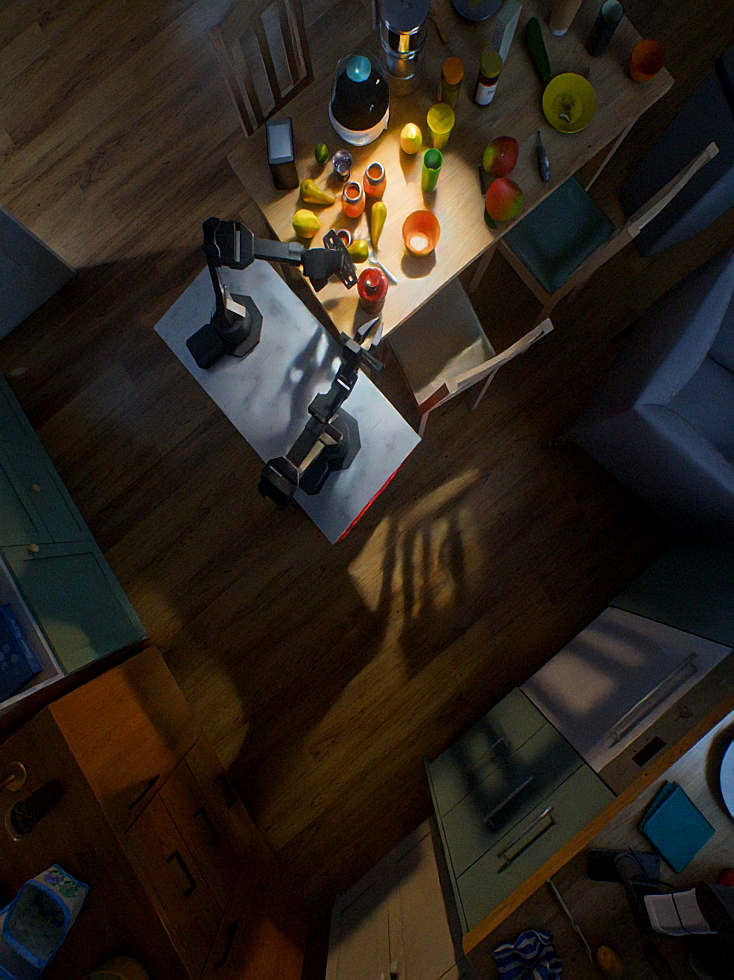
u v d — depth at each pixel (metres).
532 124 1.351
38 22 2.292
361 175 1.362
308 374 1.373
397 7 1.184
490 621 1.976
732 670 1.159
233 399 1.377
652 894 0.958
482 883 1.184
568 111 1.344
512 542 1.997
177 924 1.222
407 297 1.327
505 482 2.018
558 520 1.996
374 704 1.970
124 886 1.189
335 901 1.882
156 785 1.433
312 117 1.383
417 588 2.000
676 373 1.319
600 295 2.063
